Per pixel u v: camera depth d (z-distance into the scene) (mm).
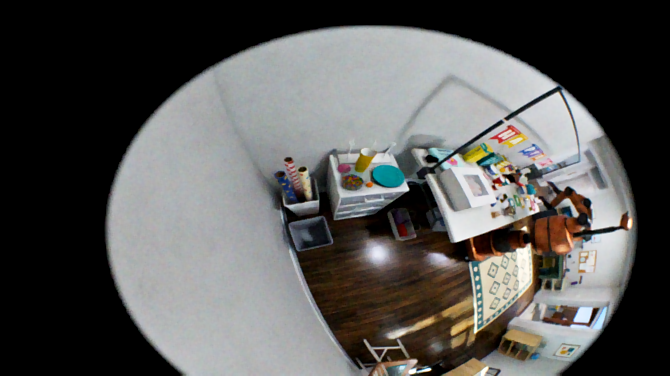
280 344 322
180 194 155
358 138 682
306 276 1222
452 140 782
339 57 125
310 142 625
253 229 556
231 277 299
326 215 1360
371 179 801
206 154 220
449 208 807
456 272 1623
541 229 747
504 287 1869
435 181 817
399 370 789
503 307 1828
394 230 1439
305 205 988
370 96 368
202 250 218
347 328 1208
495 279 1813
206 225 251
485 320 1673
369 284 1349
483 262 1773
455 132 680
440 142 809
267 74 123
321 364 465
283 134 498
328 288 1250
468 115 491
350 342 1176
